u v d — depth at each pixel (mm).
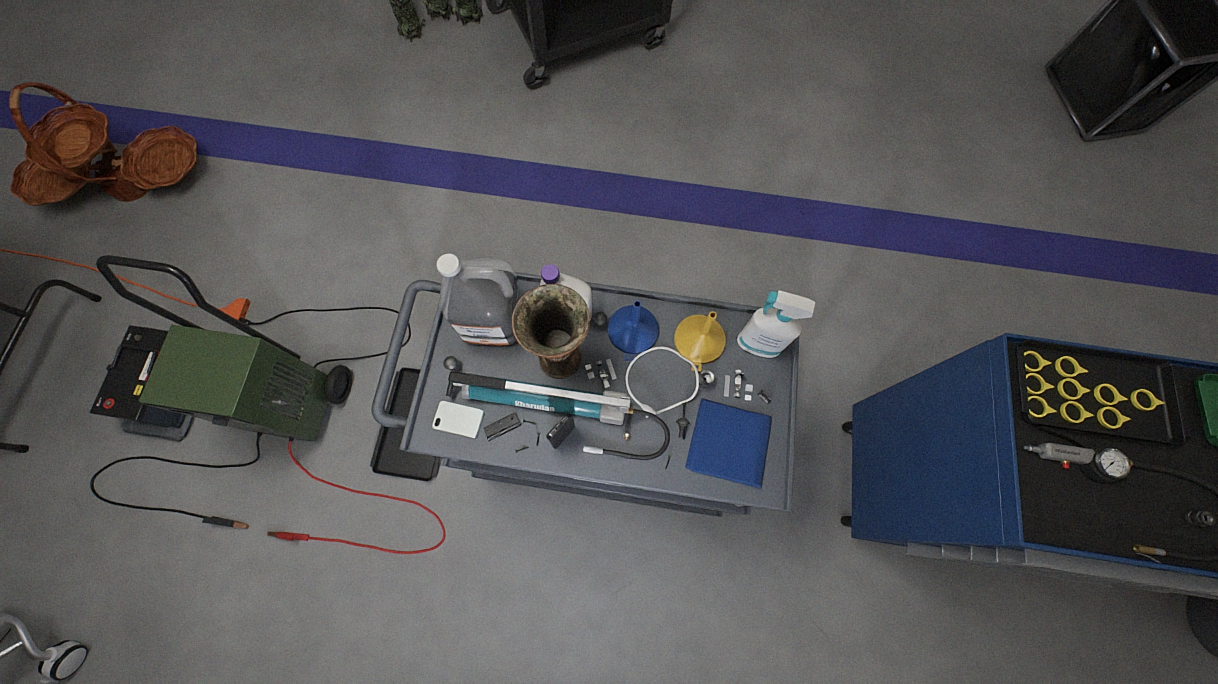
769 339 1197
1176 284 2342
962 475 1326
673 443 1242
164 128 2408
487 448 1236
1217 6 2214
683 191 2473
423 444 1237
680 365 1300
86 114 2230
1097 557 1105
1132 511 1152
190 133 2557
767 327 1158
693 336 1269
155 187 2317
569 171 2503
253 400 1660
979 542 1232
